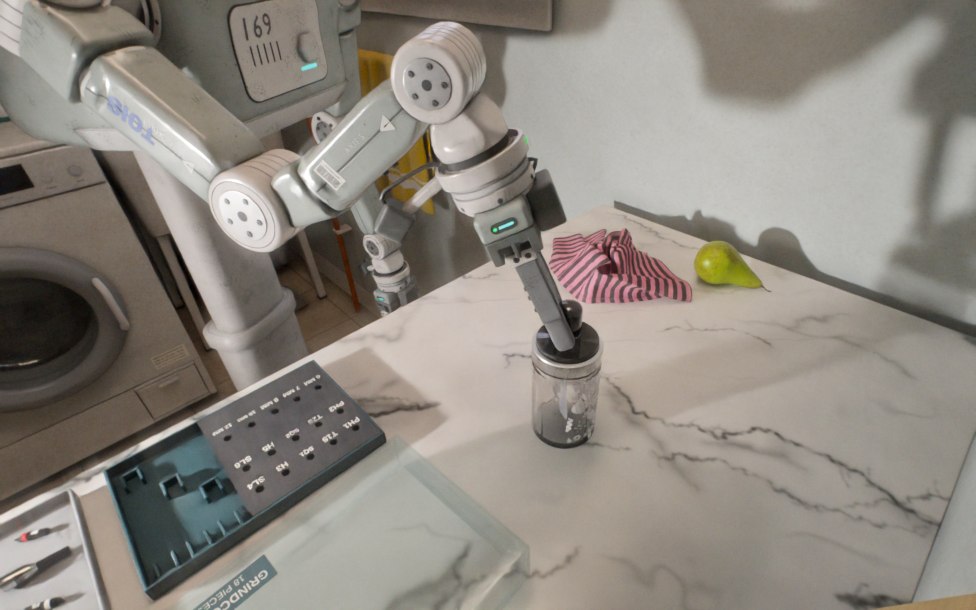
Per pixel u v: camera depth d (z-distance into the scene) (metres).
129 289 1.473
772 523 0.434
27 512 0.452
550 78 0.967
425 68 0.305
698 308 0.682
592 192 1.013
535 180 0.372
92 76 0.382
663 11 0.759
